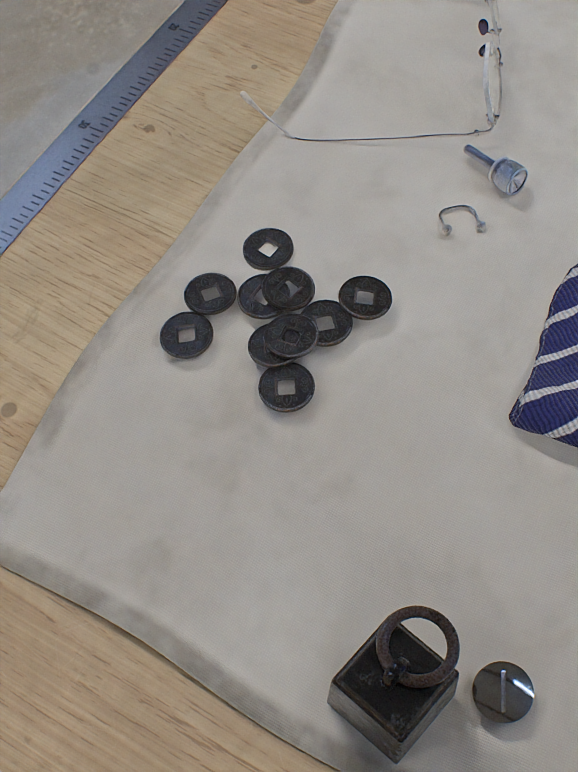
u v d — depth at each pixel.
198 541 0.434
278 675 0.401
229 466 0.452
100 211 0.542
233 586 0.422
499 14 0.606
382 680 0.348
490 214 0.519
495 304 0.489
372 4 0.617
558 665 0.396
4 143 1.834
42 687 0.406
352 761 0.381
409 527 0.432
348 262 0.510
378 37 0.600
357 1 0.620
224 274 0.510
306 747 0.385
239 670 0.403
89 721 0.398
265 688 0.399
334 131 0.560
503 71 0.578
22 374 0.489
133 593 0.422
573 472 0.439
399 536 0.430
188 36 0.613
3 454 0.466
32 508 0.447
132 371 0.484
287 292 0.494
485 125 0.556
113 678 0.407
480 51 0.556
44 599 0.427
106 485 0.452
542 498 0.434
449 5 0.613
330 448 0.455
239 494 0.445
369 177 0.540
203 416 0.468
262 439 0.459
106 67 1.925
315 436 0.459
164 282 0.511
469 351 0.477
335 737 0.386
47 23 2.013
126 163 0.560
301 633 0.410
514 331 0.481
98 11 2.021
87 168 0.560
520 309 0.487
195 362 0.484
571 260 0.501
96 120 0.579
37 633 0.419
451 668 0.349
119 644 0.414
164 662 0.409
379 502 0.439
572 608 0.408
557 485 0.437
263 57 0.599
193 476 0.451
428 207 0.525
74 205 0.546
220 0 0.630
